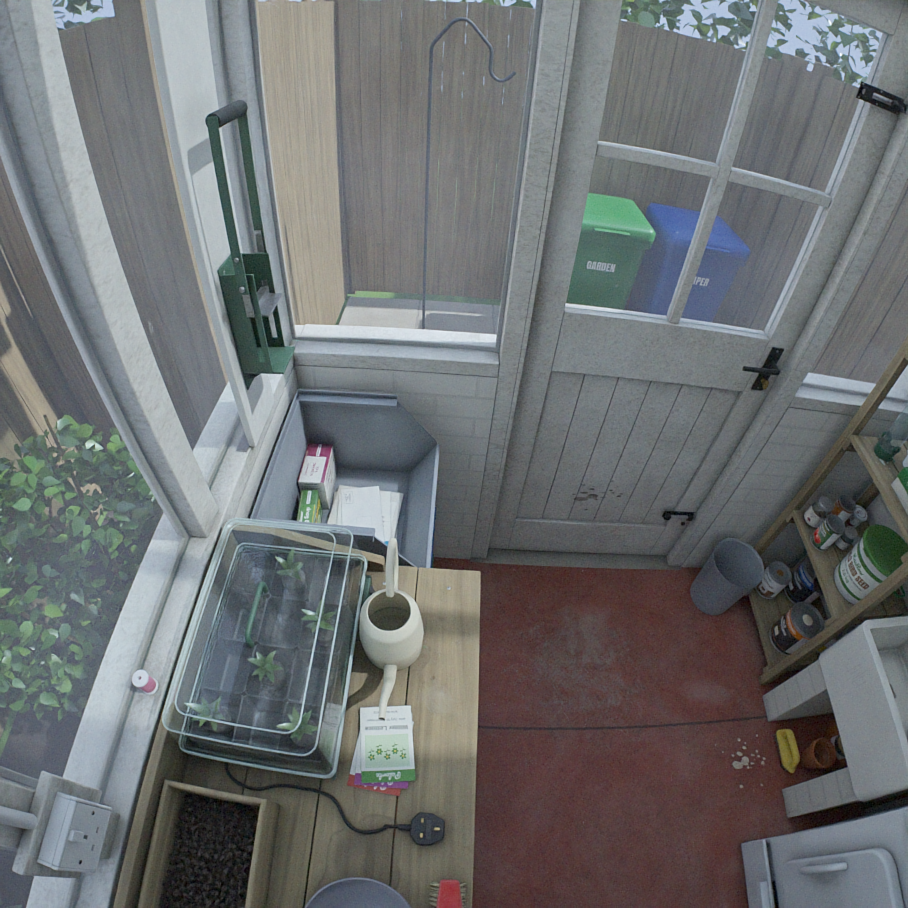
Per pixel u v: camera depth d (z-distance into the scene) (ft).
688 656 5.653
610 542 6.416
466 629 2.965
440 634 2.935
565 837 4.278
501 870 4.057
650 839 4.224
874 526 4.225
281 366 3.172
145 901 1.605
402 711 2.588
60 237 1.532
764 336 4.066
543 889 3.925
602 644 5.773
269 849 1.978
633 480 5.567
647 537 6.310
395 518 4.577
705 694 5.311
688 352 4.227
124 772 1.983
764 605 5.771
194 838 1.944
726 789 4.529
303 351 4.288
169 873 1.801
